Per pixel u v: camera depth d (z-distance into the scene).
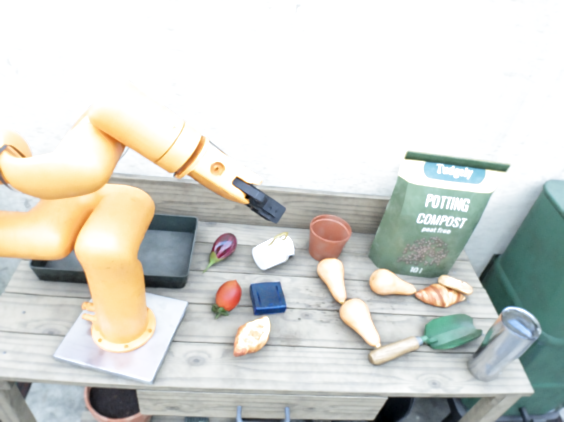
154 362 0.852
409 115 1.053
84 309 0.895
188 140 0.584
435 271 1.154
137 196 0.772
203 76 0.968
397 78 0.989
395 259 1.132
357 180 1.177
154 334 0.901
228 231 1.205
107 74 0.956
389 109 1.040
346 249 1.213
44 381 0.814
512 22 0.911
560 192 1.124
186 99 1.003
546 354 1.162
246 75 0.970
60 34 0.893
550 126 1.087
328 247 1.110
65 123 1.031
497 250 1.385
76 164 0.540
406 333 1.014
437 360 0.966
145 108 0.553
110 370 0.826
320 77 0.980
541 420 1.328
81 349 0.851
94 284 0.748
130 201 0.754
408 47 0.943
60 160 0.538
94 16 0.873
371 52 0.947
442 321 1.021
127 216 0.728
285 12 0.885
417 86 1.004
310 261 1.156
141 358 0.855
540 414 1.448
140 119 0.549
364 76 0.983
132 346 0.862
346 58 0.954
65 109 1.007
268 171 1.146
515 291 1.227
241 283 1.063
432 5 0.885
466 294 1.079
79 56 0.927
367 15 0.895
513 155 1.142
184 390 0.850
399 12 0.893
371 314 1.044
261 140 1.082
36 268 0.948
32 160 0.543
